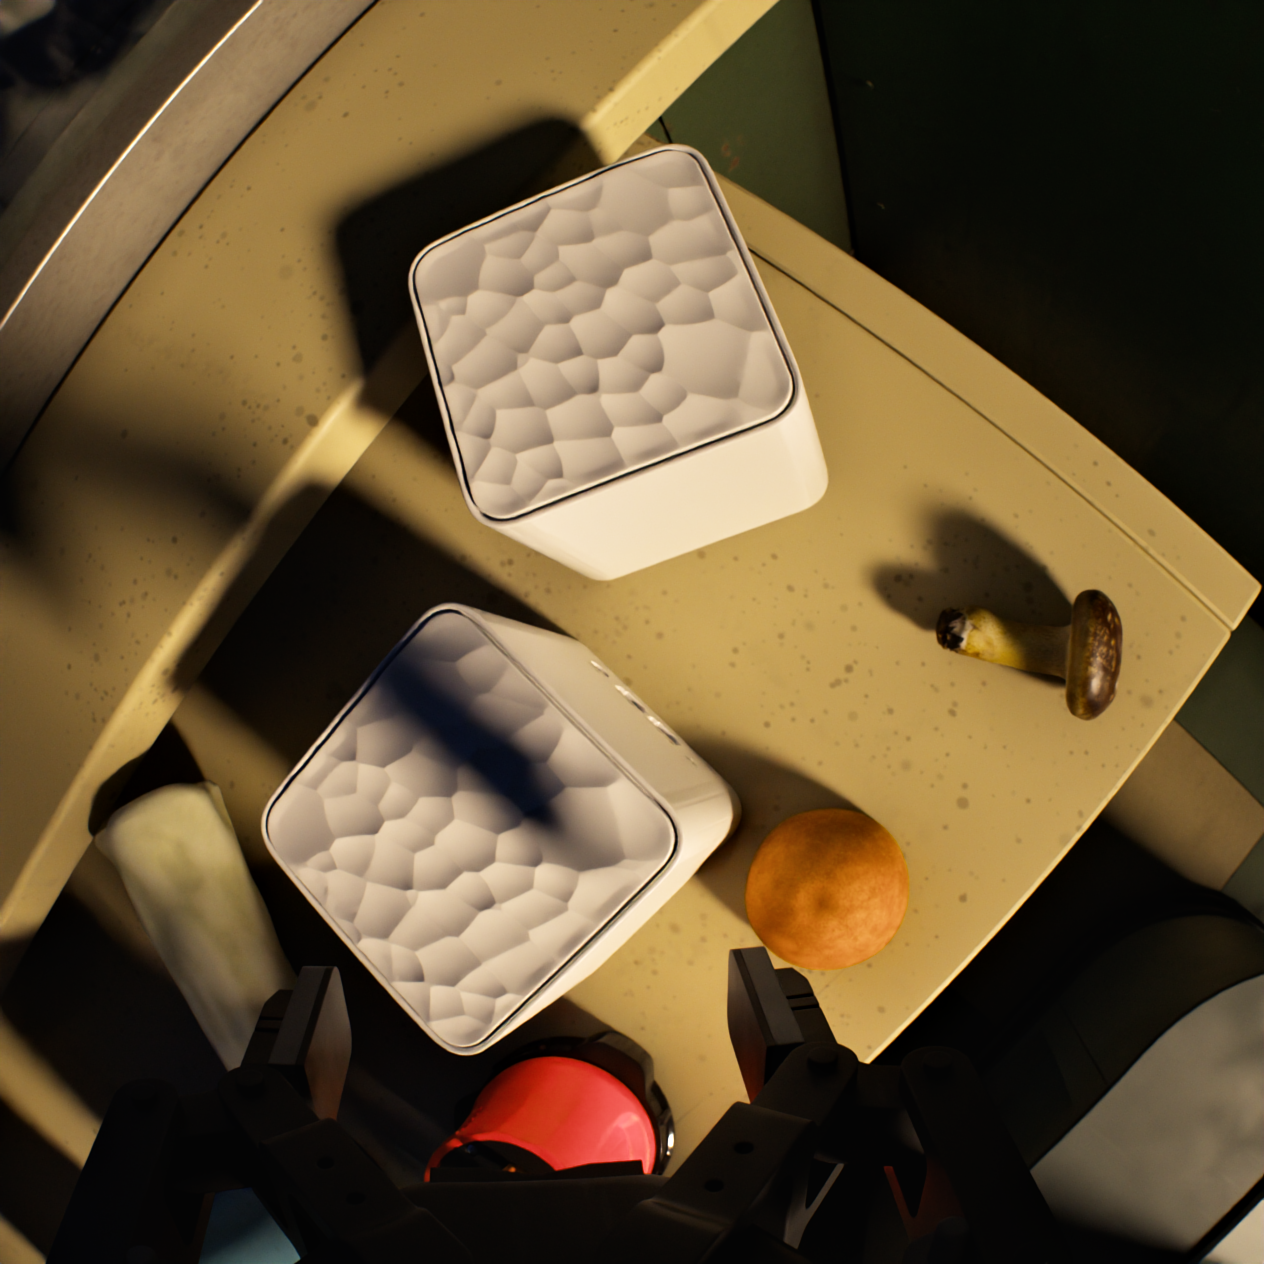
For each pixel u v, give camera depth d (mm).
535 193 298
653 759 262
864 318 323
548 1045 315
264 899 359
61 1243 99
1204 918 673
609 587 336
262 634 371
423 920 245
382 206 307
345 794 255
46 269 300
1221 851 748
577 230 256
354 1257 102
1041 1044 696
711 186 250
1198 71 302
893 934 285
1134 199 425
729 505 291
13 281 300
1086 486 298
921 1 406
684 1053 311
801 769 313
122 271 331
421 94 310
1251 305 415
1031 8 350
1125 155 398
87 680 318
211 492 311
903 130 547
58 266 304
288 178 321
